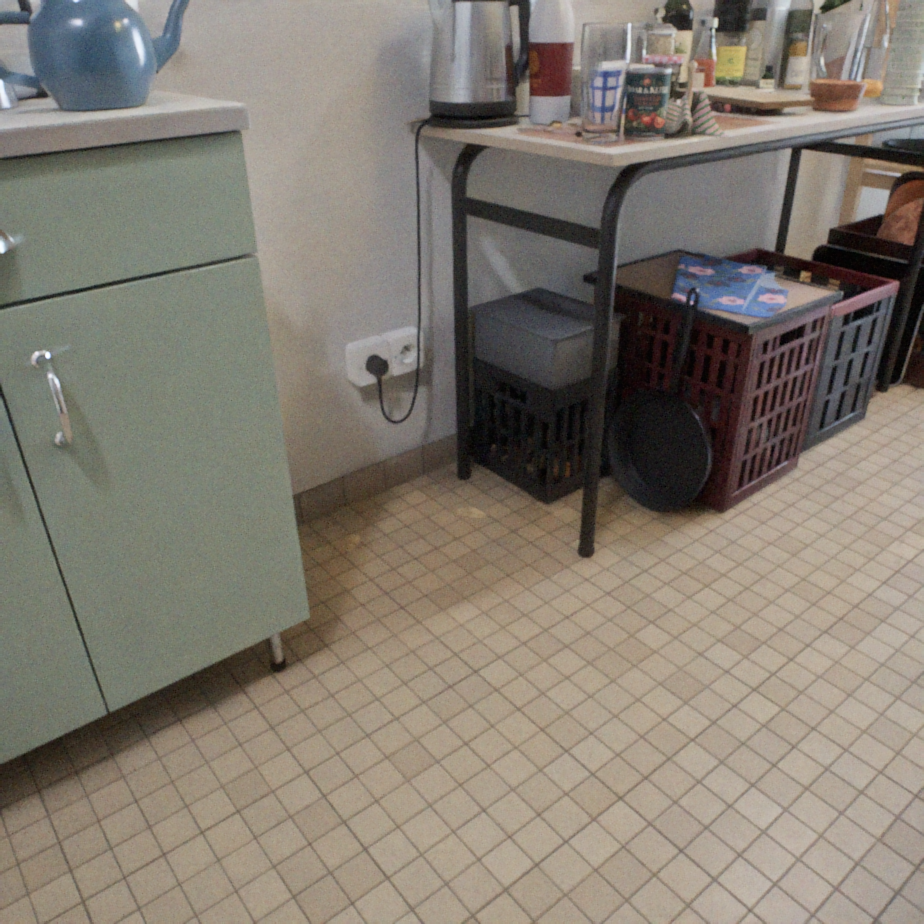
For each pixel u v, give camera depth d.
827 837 1.032
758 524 1.662
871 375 1.988
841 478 1.816
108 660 1.045
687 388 1.919
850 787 1.098
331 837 1.047
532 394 1.647
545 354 1.578
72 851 1.030
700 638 1.367
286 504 1.132
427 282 1.665
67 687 1.022
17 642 0.955
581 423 1.842
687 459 1.663
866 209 2.730
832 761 1.138
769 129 1.367
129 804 1.094
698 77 1.777
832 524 1.657
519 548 1.604
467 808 1.083
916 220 2.204
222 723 1.218
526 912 0.956
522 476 1.767
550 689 1.272
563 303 1.717
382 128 1.463
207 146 0.875
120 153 0.822
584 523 1.535
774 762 1.139
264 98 1.307
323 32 1.325
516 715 1.225
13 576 0.922
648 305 1.659
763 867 0.998
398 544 1.622
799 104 1.519
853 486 1.785
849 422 2.012
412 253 1.613
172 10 0.879
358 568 1.555
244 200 0.925
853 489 1.777
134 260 0.873
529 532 1.650
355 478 1.731
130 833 1.053
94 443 0.923
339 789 1.112
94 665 1.035
